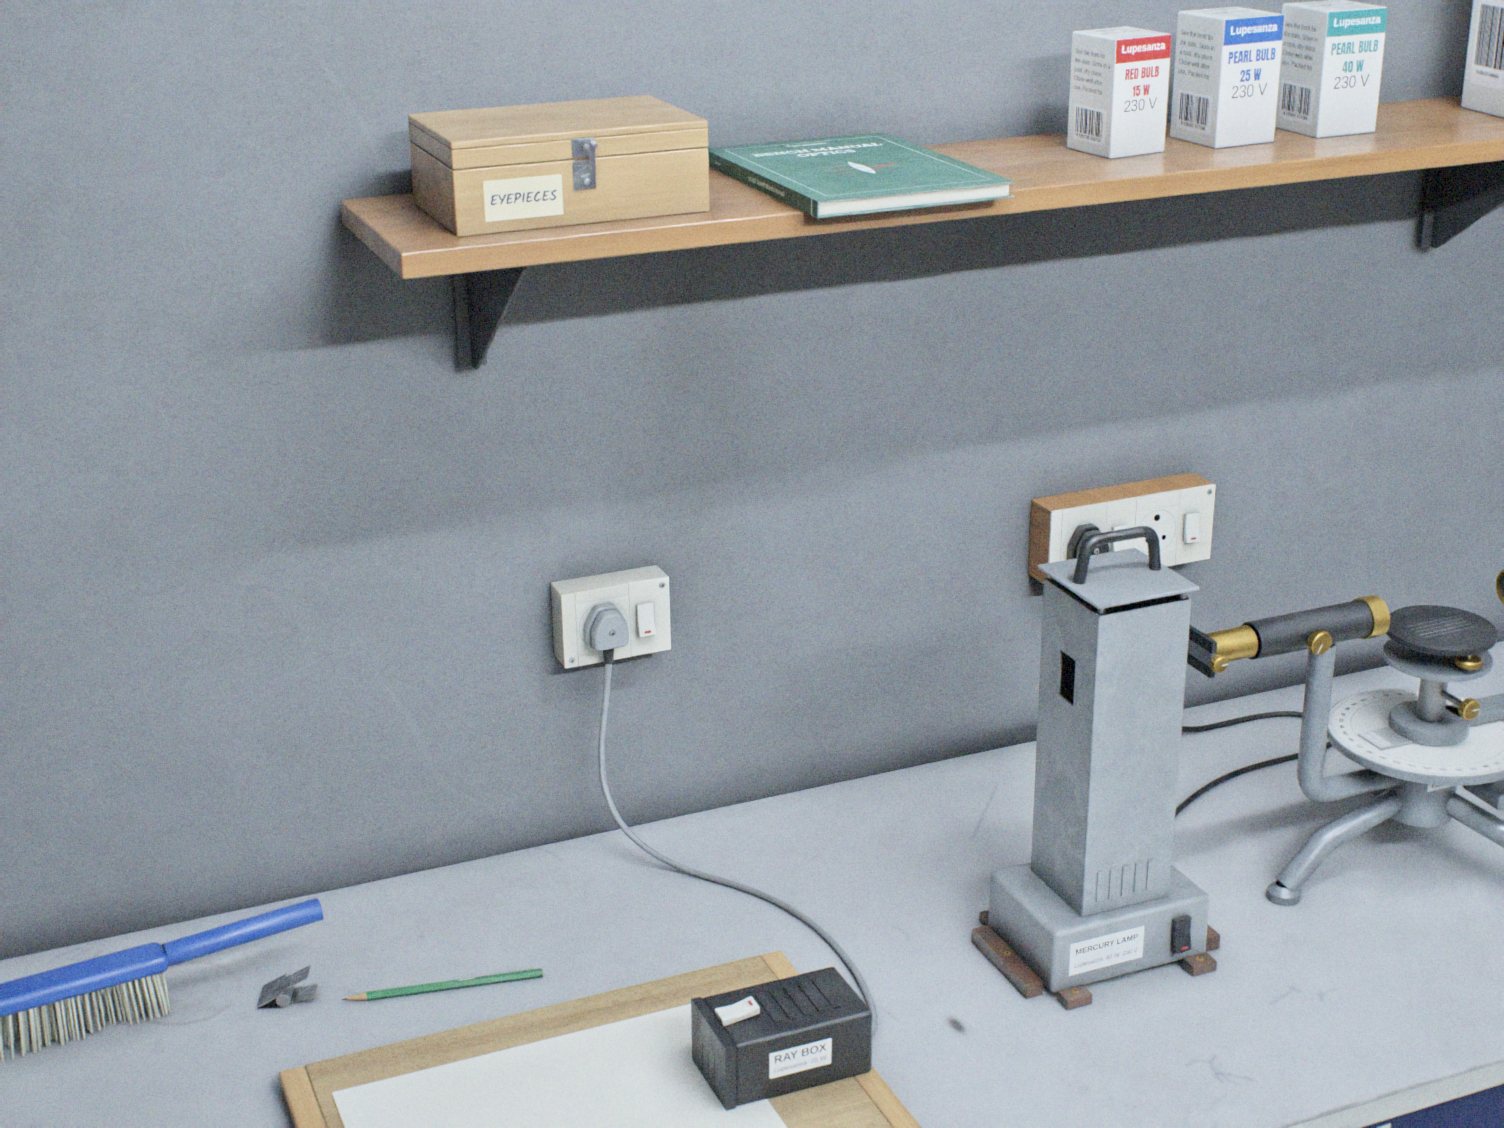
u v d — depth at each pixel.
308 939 1.780
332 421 1.721
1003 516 2.019
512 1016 1.642
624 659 1.909
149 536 1.694
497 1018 1.640
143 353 1.641
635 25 1.705
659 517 1.872
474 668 1.852
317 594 1.769
